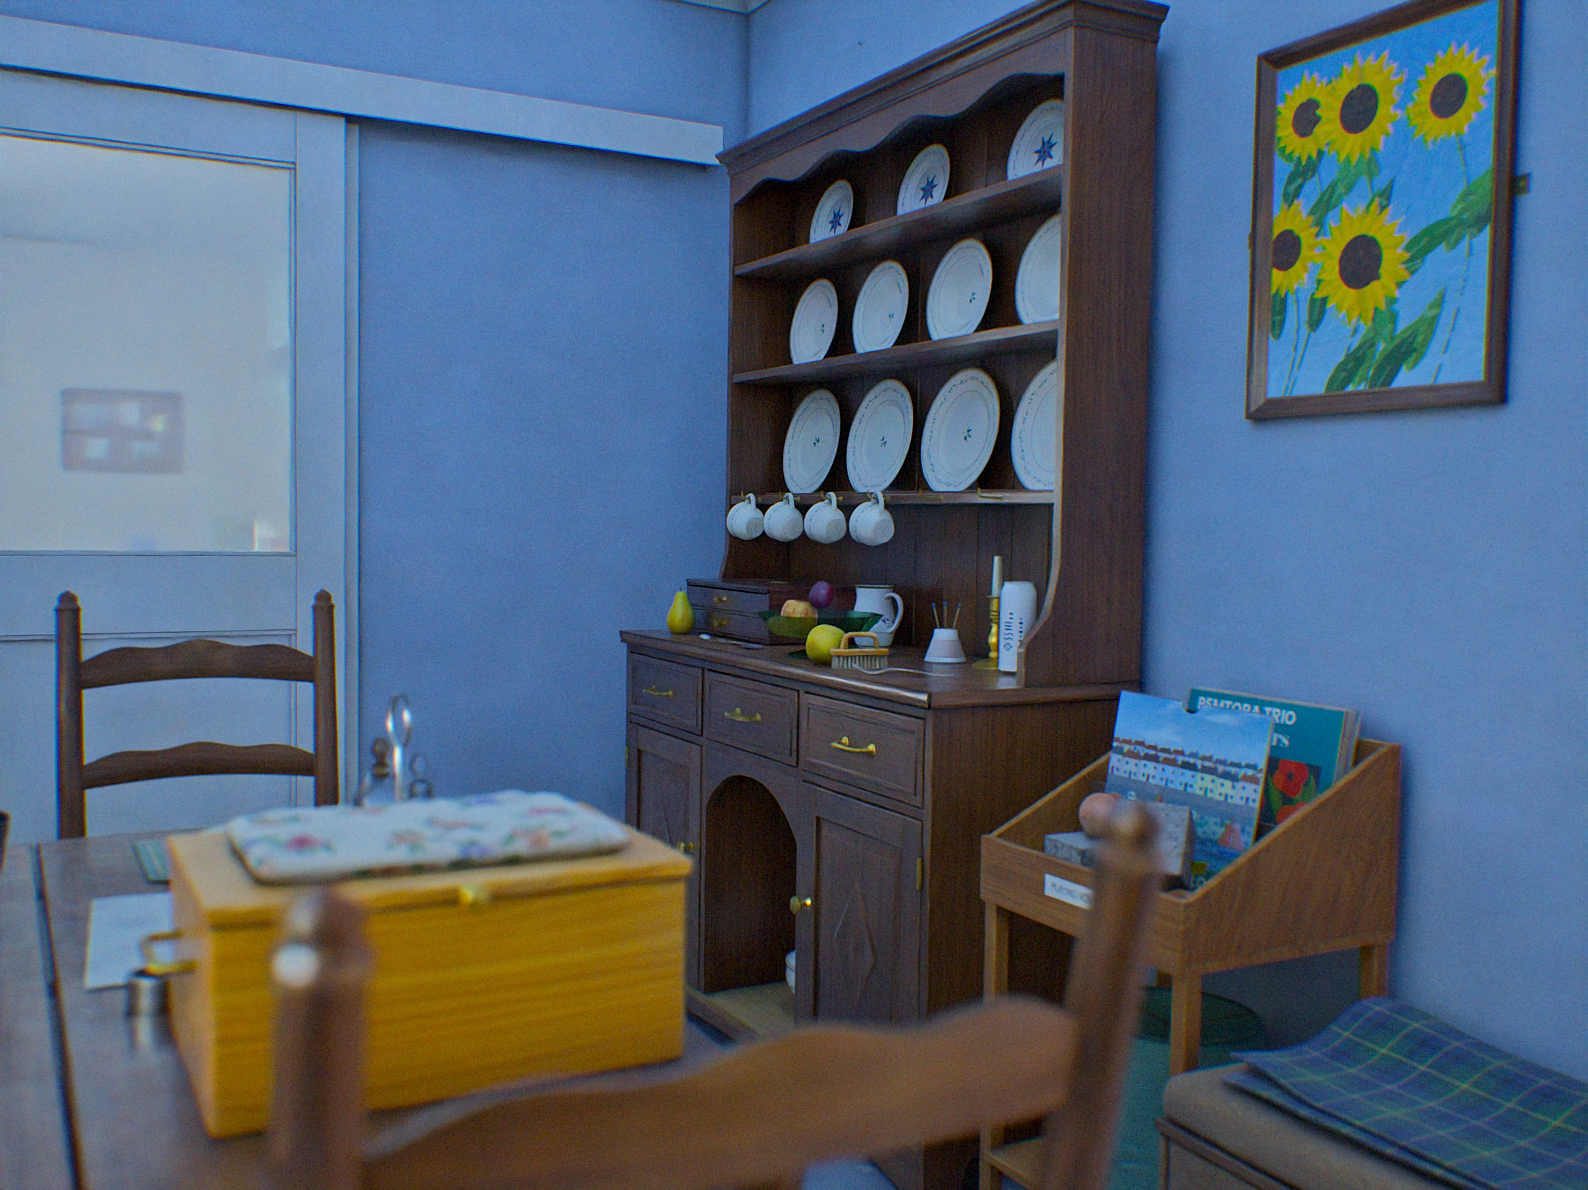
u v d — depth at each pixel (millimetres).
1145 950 664
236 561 3384
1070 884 2142
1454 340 2070
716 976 3212
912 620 3232
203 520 3360
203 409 3348
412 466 3626
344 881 999
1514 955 2004
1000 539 2946
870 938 2575
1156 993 2374
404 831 1065
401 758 1485
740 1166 565
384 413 3587
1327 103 2262
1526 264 1977
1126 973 662
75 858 1682
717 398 4006
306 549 3456
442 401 3652
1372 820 2105
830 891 2700
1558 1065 1949
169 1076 1043
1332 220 2256
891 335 3196
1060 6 2473
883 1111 595
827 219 3512
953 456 3038
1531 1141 1641
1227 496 2460
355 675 3572
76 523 3238
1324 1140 1704
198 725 3375
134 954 1316
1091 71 2488
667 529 3957
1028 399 2823
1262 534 2393
